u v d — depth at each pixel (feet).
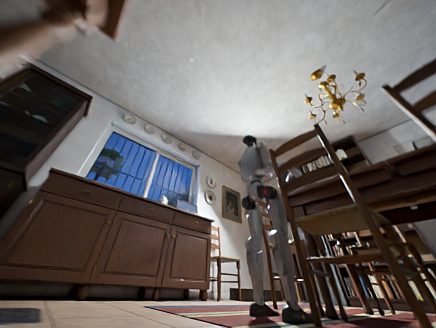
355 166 10.304
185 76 7.928
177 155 10.845
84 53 7.314
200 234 7.153
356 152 10.590
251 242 3.684
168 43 6.881
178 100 8.962
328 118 9.477
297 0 5.713
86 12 1.370
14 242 3.855
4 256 3.678
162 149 10.432
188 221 7.050
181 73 7.824
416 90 8.000
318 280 3.484
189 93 8.613
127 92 8.713
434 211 4.184
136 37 6.761
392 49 6.723
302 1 5.728
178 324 2.087
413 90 8.006
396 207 4.438
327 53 6.929
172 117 9.877
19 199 5.278
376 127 9.838
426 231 7.278
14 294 4.411
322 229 3.488
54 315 2.238
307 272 2.716
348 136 10.483
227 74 7.773
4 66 0.894
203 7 5.955
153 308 3.325
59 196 4.728
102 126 8.194
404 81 2.693
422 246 7.159
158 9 6.049
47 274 3.940
